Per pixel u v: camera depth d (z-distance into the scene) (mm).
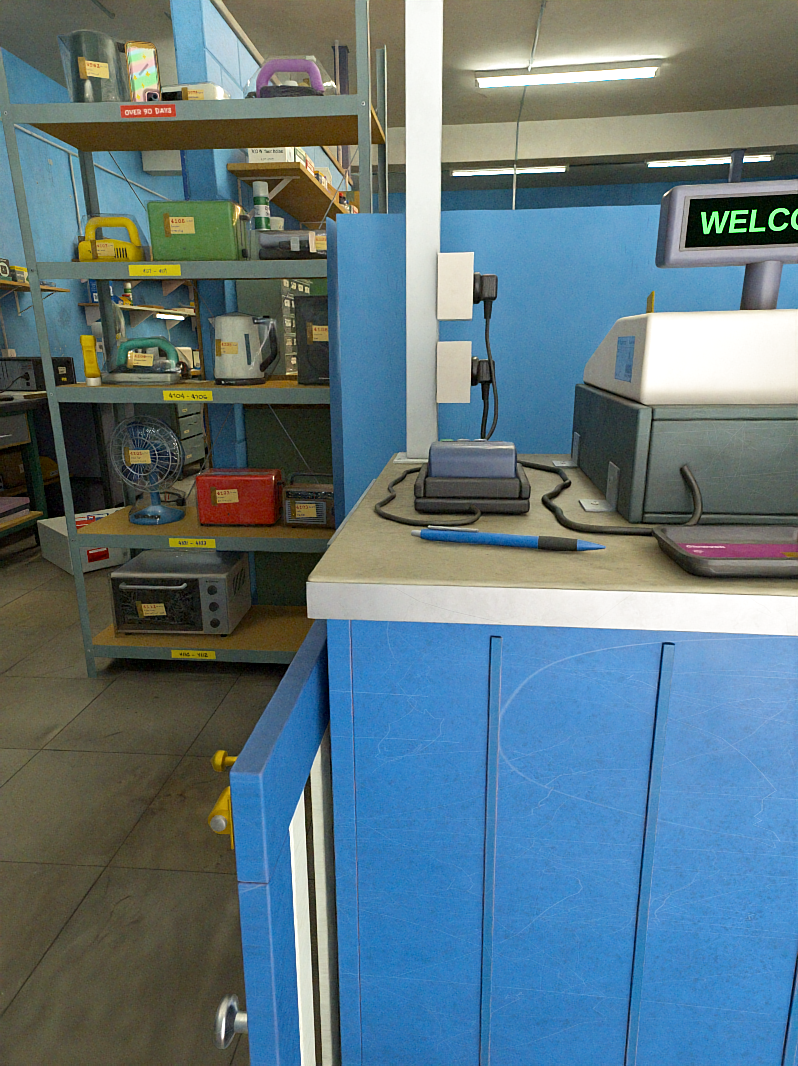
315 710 529
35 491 3652
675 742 499
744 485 567
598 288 1141
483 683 503
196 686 2241
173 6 2107
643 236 1119
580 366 1174
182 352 5937
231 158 2355
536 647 491
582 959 559
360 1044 608
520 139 5949
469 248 1133
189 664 2395
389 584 457
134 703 2141
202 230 1989
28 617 2829
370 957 581
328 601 464
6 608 2930
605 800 518
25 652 2507
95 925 1336
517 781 522
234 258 2007
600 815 522
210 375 2395
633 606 443
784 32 4371
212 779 1764
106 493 4517
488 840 535
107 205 5727
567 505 656
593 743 507
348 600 462
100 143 2140
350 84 5041
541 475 806
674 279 1132
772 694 482
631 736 502
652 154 5931
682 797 511
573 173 7740
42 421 4475
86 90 1924
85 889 1422
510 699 504
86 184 2255
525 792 524
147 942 1296
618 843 527
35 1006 1182
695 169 7700
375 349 1200
